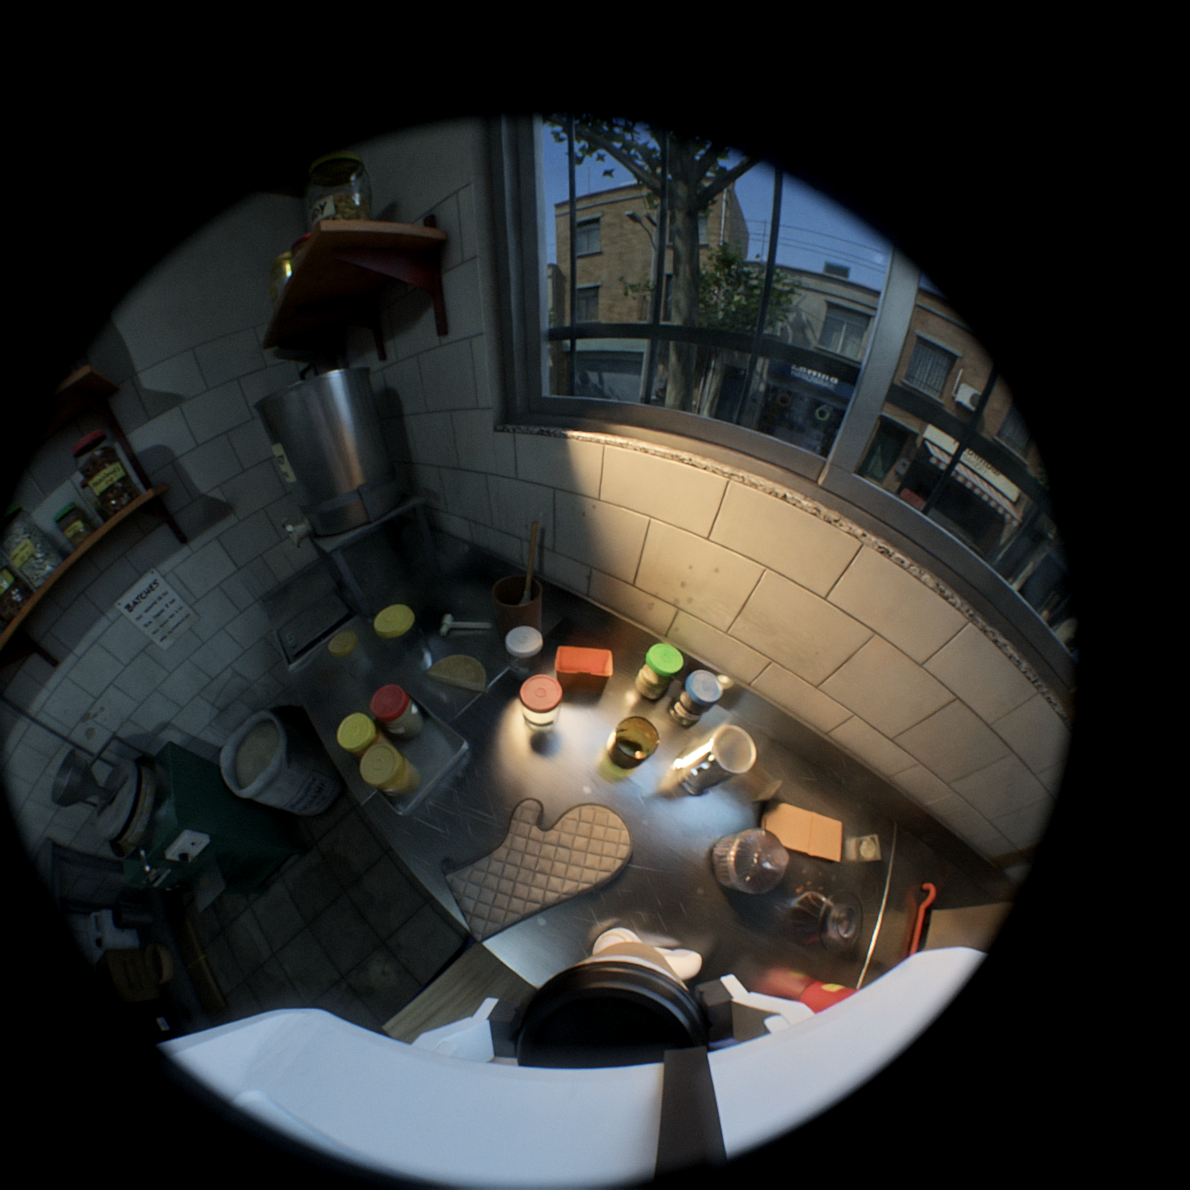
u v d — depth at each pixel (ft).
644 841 1.300
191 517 1.689
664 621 1.758
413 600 2.603
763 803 1.331
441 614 2.457
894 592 0.677
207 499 1.751
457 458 1.994
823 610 0.983
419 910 2.959
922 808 0.793
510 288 0.907
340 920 2.712
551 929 1.045
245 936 2.156
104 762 1.292
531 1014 0.171
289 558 2.889
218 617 2.400
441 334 1.181
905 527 0.592
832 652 1.040
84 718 1.058
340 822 3.695
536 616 2.015
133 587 1.387
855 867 0.922
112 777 1.187
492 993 1.095
